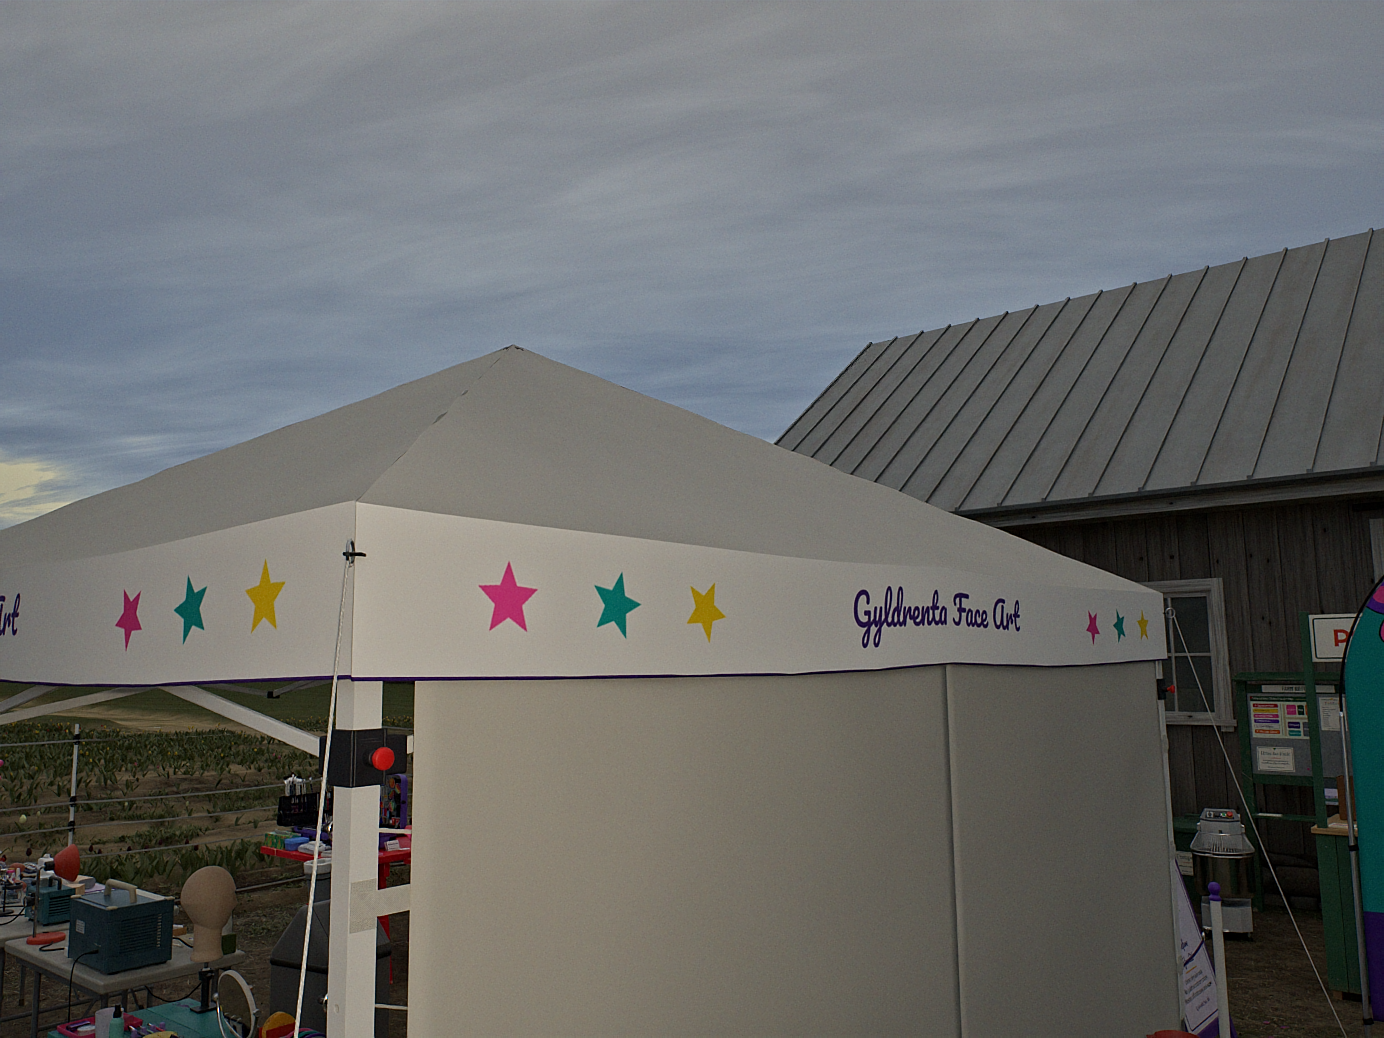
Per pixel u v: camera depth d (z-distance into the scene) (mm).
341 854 1354
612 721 1689
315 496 1613
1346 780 4493
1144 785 3416
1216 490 8245
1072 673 3067
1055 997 2782
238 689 4347
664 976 1721
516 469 1945
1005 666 2756
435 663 1445
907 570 2413
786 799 2007
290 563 1468
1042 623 2929
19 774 17832
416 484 1563
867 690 2256
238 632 1539
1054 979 2788
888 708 2309
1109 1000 3048
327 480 1789
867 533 2760
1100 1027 2984
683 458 2995
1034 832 2779
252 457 3321
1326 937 5951
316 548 1429
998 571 2910
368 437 2685
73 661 1904
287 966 4609
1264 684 8045
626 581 1736
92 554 1953
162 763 19110
